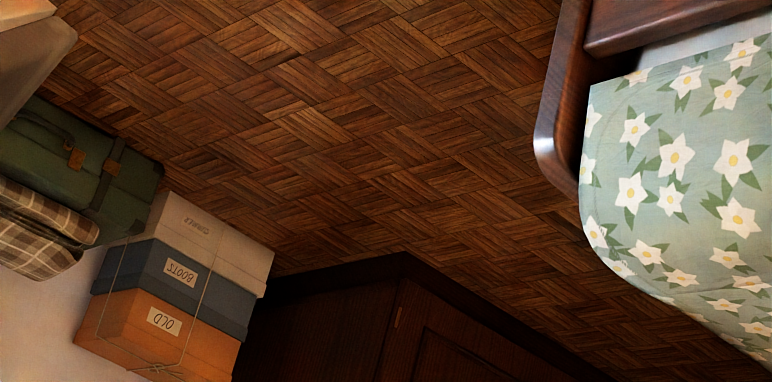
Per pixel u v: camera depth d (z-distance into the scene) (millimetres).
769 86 1034
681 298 1179
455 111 2137
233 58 2158
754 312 1164
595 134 1161
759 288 1114
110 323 2643
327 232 2730
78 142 2485
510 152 2219
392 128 2244
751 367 2833
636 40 1193
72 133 2480
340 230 2703
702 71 1100
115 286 2689
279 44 2081
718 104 1066
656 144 1099
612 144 1139
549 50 1907
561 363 2986
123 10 2104
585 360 3048
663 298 1191
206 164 2568
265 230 2803
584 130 1210
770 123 1014
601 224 1126
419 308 2639
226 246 2811
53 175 2433
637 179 1101
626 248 1124
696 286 1143
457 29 1917
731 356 2804
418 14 1906
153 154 2587
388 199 2508
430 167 2342
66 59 2309
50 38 65
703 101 1081
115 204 2511
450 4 1863
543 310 2828
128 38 2184
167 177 2674
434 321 2661
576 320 2834
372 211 2578
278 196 2623
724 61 1086
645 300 2645
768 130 1013
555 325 2892
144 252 2681
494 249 2600
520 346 2828
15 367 2665
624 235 1116
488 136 2187
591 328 2855
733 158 1030
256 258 2865
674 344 2822
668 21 1156
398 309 2597
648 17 1176
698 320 1228
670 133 1093
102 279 2745
